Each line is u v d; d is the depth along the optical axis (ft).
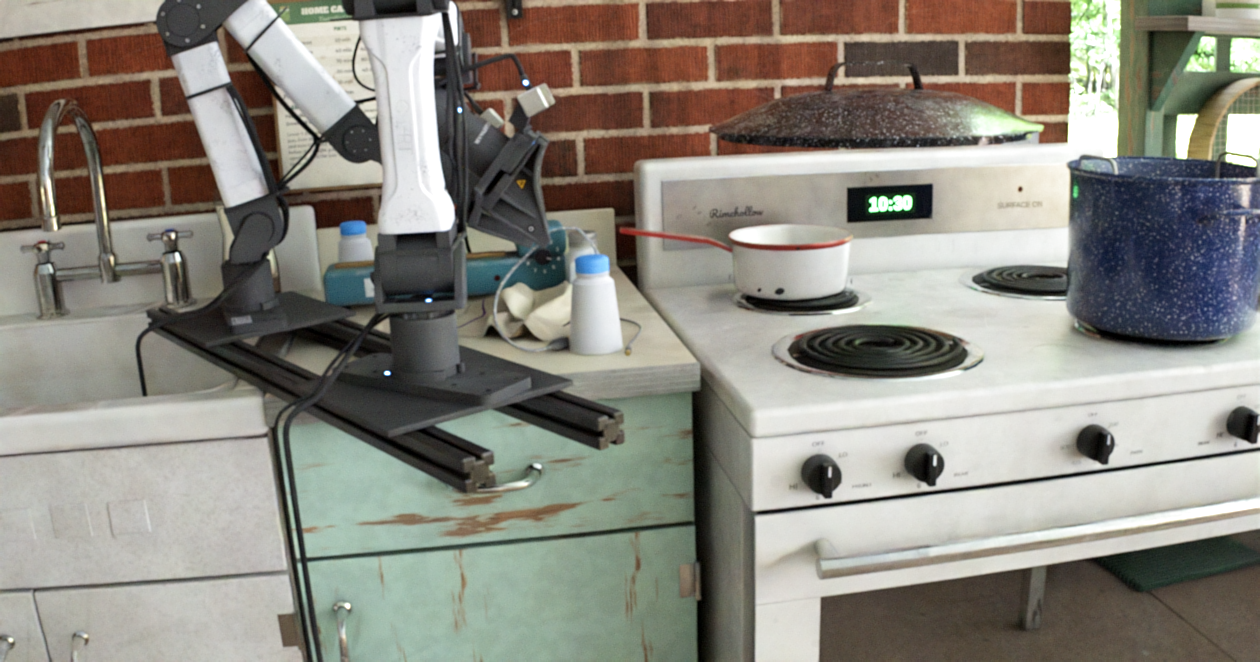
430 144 3.185
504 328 4.460
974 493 3.698
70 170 5.300
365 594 4.034
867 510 3.647
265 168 4.231
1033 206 5.524
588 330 4.070
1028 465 3.727
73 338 5.093
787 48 5.704
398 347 3.311
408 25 3.044
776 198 5.304
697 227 5.282
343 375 3.459
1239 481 3.884
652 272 5.314
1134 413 3.744
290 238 5.451
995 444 3.683
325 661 4.082
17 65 5.106
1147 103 5.737
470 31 5.436
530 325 4.332
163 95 5.274
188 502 3.842
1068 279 4.298
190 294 5.294
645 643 4.270
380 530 3.976
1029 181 5.486
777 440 3.548
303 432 3.835
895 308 4.742
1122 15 5.845
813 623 3.732
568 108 5.614
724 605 4.114
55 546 3.805
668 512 4.135
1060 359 3.893
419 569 4.040
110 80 5.219
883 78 5.836
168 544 3.871
